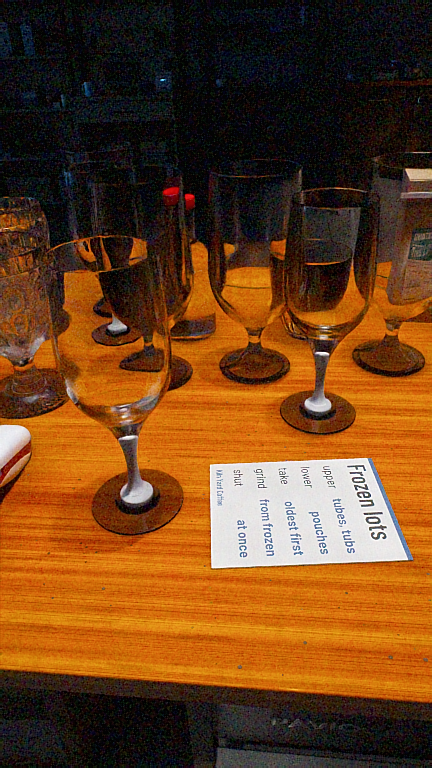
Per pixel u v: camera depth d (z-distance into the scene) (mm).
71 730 512
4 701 483
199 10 3676
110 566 342
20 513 385
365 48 4055
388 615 306
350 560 338
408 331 606
